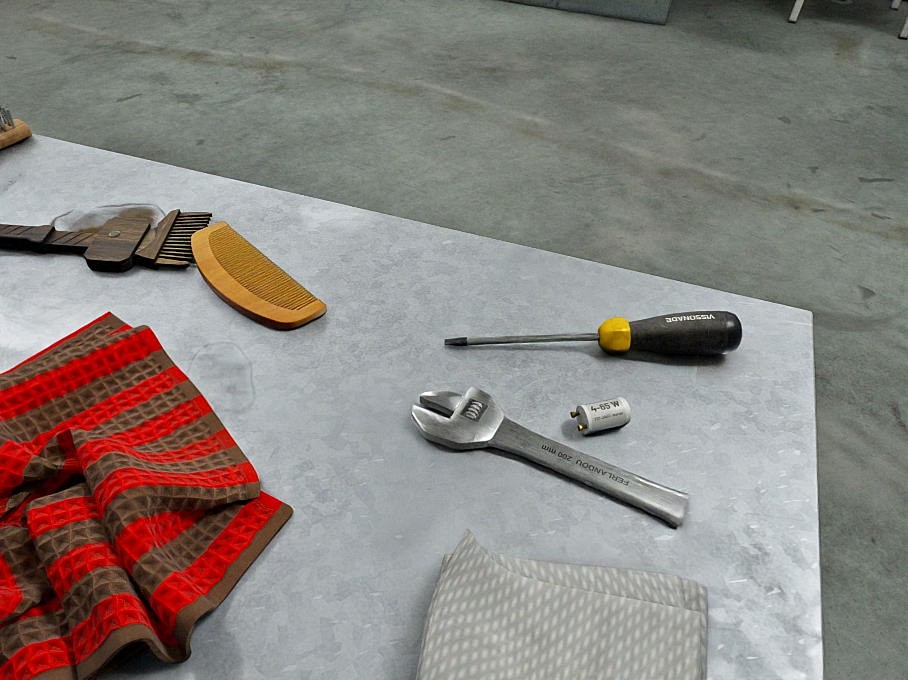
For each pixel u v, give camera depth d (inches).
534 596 16.35
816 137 103.60
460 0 139.78
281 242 26.42
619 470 19.10
